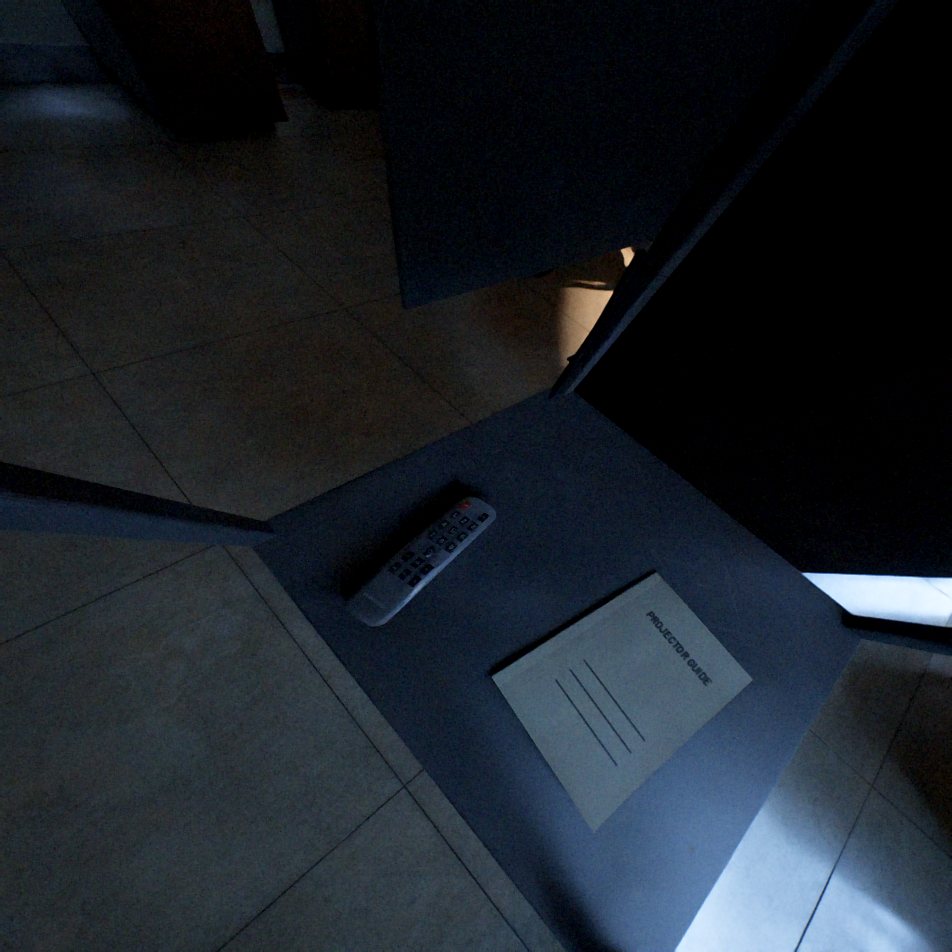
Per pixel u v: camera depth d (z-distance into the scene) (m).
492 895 0.455
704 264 0.417
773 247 0.361
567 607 0.317
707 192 0.202
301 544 0.305
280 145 1.261
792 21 0.138
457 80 0.094
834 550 0.557
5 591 0.519
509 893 0.458
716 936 0.472
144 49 0.942
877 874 0.535
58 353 0.719
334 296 0.936
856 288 0.337
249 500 0.643
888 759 0.616
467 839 0.476
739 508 0.644
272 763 0.479
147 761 0.460
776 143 0.179
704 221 0.214
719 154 0.187
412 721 0.259
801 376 0.423
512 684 0.278
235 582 0.576
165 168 1.080
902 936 0.505
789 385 0.440
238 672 0.520
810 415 0.446
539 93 0.109
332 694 0.527
